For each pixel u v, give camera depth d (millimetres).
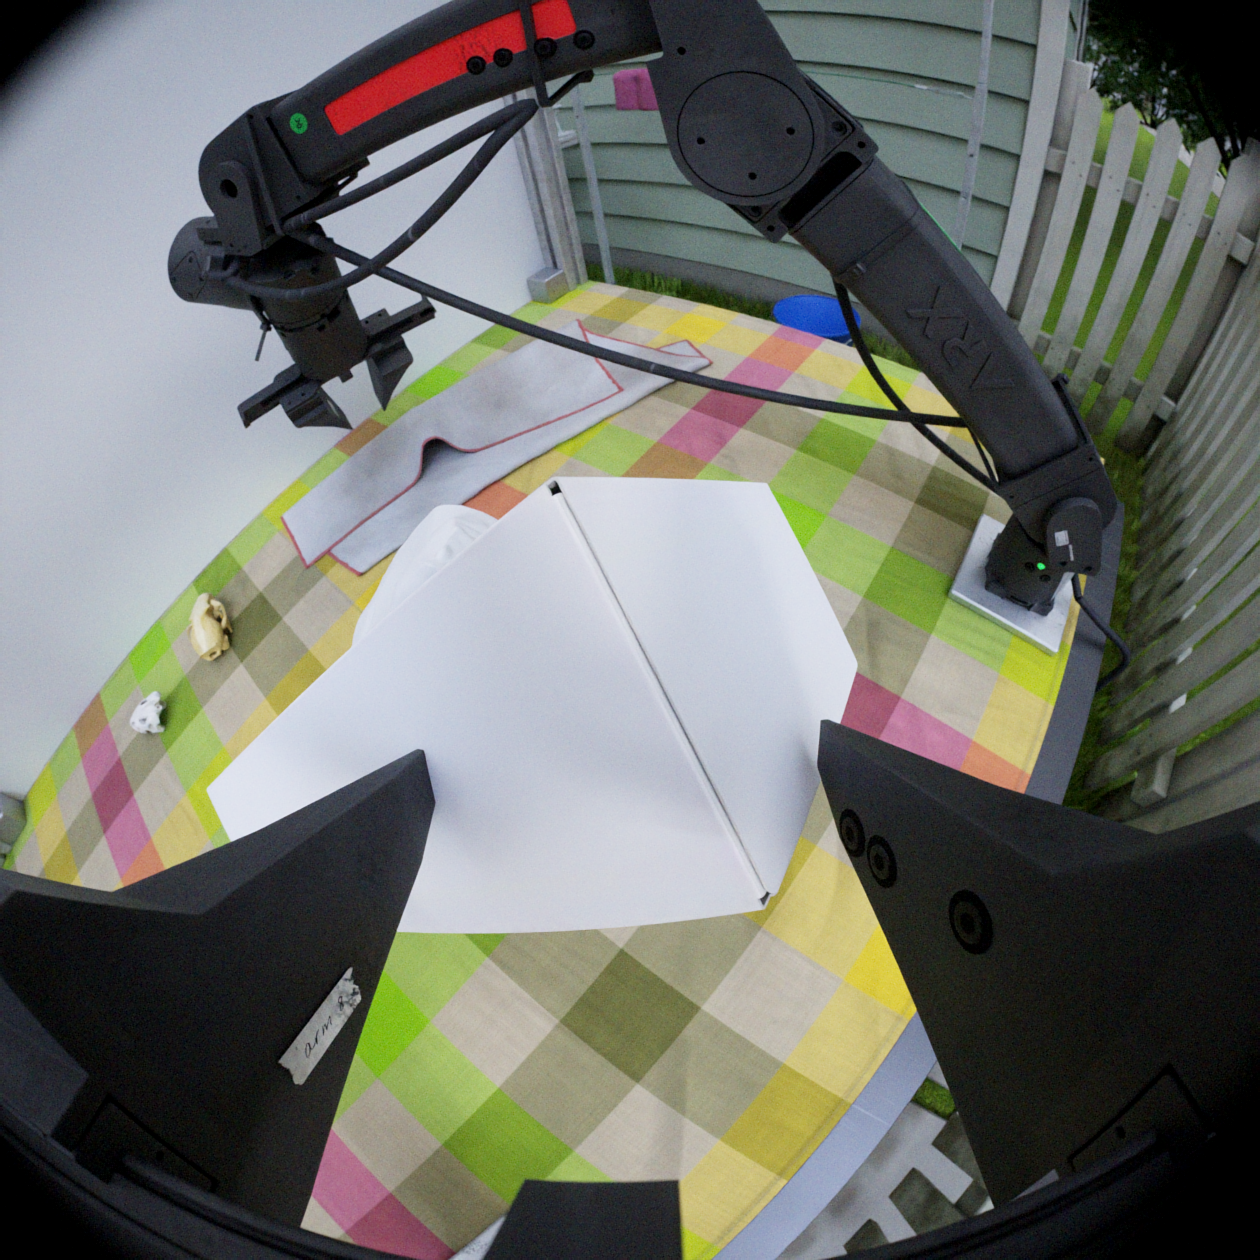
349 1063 59
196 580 495
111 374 330
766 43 110
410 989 273
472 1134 223
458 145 158
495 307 643
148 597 457
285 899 55
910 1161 592
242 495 504
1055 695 302
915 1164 586
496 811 90
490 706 84
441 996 269
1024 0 528
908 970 63
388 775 84
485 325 648
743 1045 236
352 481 516
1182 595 743
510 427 519
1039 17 542
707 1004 251
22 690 358
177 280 241
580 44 130
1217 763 500
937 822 58
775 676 100
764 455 452
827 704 120
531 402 537
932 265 173
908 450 435
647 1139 214
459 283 581
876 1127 198
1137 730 876
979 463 417
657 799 72
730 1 100
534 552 73
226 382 429
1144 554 1018
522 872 91
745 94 128
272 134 163
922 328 199
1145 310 931
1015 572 314
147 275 311
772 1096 218
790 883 279
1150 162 635
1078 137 732
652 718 70
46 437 303
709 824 69
